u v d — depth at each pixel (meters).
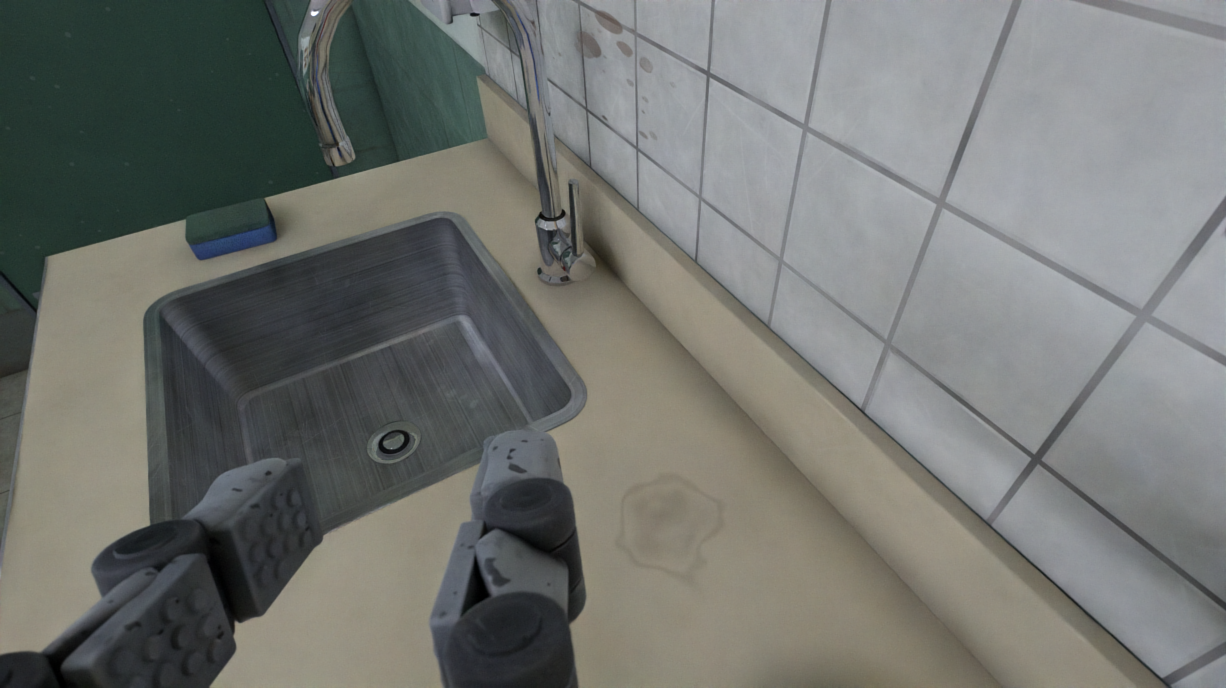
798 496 0.525
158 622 0.077
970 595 0.411
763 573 0.478
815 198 0.422
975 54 0.293
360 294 0.845
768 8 0.395
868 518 0.479
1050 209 0.289
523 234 0.810
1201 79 0.225
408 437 0.784
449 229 0.850
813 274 0.454
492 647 0.061
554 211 0.680
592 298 0.715
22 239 1.726
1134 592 0.325
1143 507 0.303
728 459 0.553
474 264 0.805
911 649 0.436
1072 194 0.278
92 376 0.642
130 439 0.583
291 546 0.106
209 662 0.085
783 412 0.530
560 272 0.726
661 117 0.555
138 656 0.073
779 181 0.448
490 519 0.085
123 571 0.082
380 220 0.841
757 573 0.478
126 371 0.646
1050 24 0.261
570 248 0.674
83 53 1.563
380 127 2.037
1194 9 0.220
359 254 0.814
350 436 0.787
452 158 0.961
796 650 0.437
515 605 0.067
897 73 0.332
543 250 0.709
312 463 0.759
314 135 1.951
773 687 0.420
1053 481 0.342
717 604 0.461
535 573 0.079
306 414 0.814
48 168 1.663
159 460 0.562
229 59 1.723
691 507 0.520
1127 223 0.264
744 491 0.529
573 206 0.618
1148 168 0.250
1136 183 0.255
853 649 0.437
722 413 0.591
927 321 0.378
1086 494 0.328
